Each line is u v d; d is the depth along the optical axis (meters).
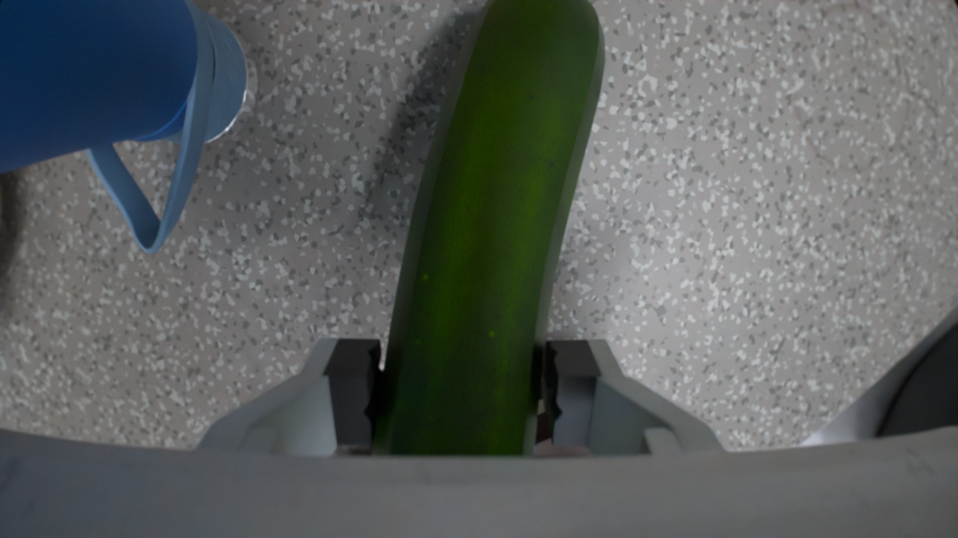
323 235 0.181
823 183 0.185
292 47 0.170
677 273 0.189
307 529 0.054
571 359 0.104
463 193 0.113
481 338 0.103
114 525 0.051
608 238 0.186
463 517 0.056
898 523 0.052
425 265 0.111
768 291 0.192
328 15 0.168
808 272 0.191
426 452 0.094
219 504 0.056
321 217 0.180
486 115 0.116
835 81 0.179
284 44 0.169
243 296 0.184
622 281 0.189
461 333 0.102
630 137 0.180
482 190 0.112
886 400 0.315
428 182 0.121
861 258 0.191
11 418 0.189
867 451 0.065
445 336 0.102
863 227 0.189
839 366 0.199
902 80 0.179
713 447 0.078
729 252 0.189
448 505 0.058
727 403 0.199
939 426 0.278
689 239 0.187
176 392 0.189
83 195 0.175
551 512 0.057
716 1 0.172
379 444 0.101
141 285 0.182
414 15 0.170
